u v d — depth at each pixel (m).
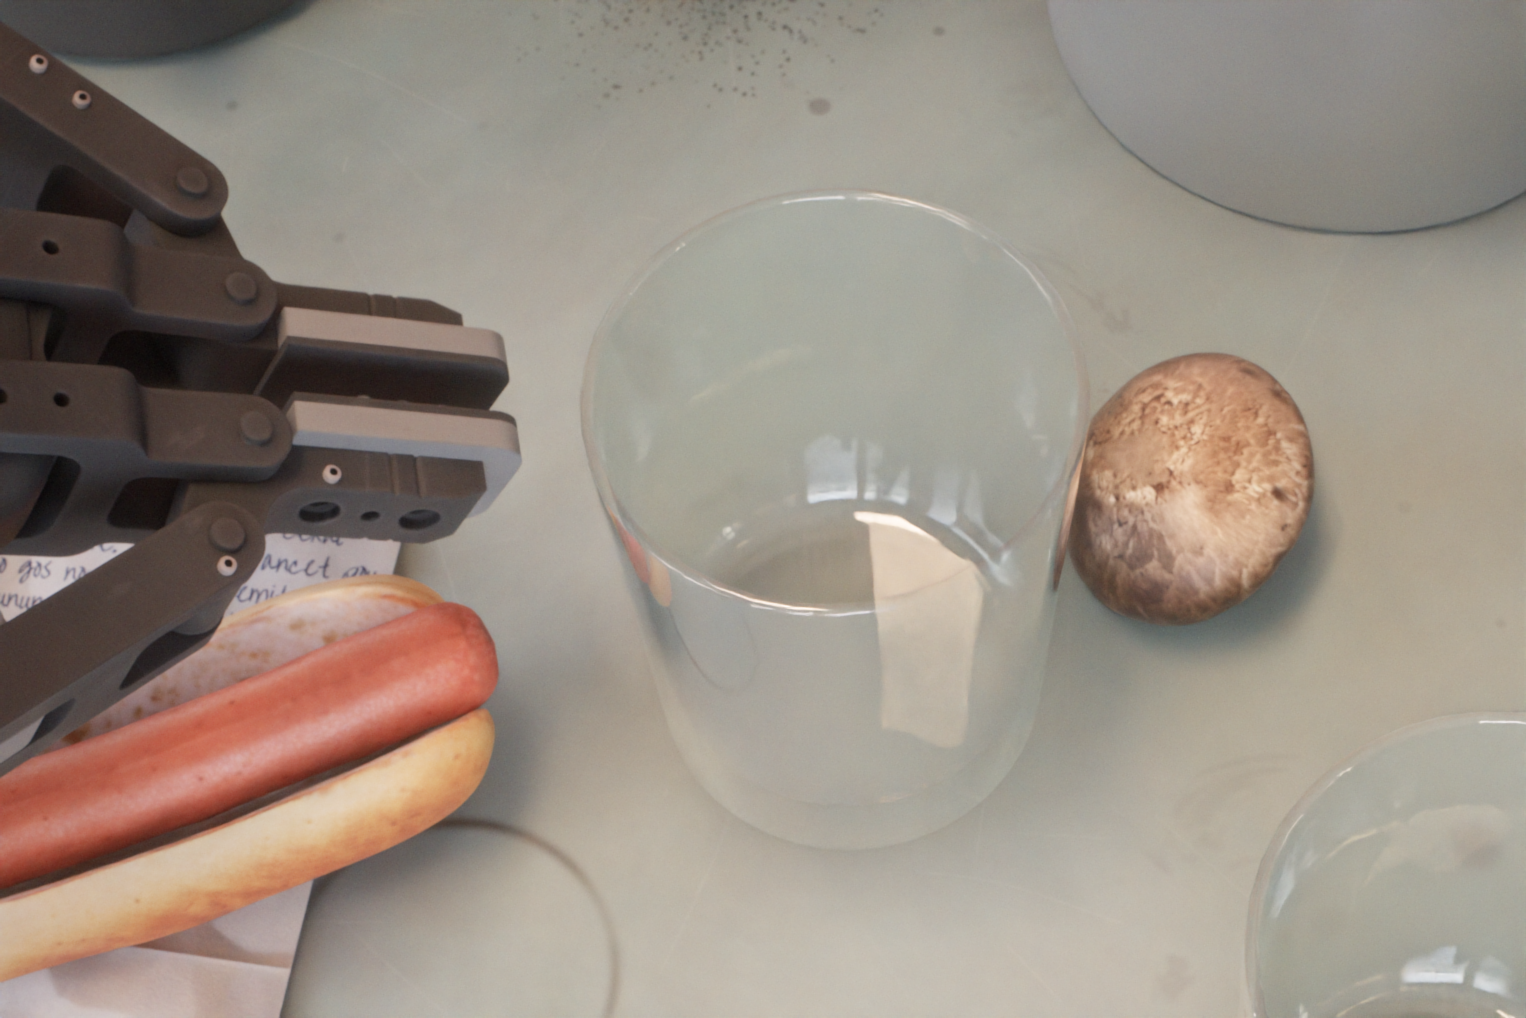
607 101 0.590
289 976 0.517
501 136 0.586
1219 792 0.534
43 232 0.415
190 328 0.431
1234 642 0.545
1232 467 0.519
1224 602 0.525
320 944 0.520
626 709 0.538
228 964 0.516
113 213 0.451
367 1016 0.515
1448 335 0.572
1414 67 0.526
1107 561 0.529
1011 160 0.585
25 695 0.394
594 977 0.518
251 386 0.449
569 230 0.577
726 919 0.523
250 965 0.516
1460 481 0.559
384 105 0.589
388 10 0.598
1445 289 0.576
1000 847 0.529
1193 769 0.536
